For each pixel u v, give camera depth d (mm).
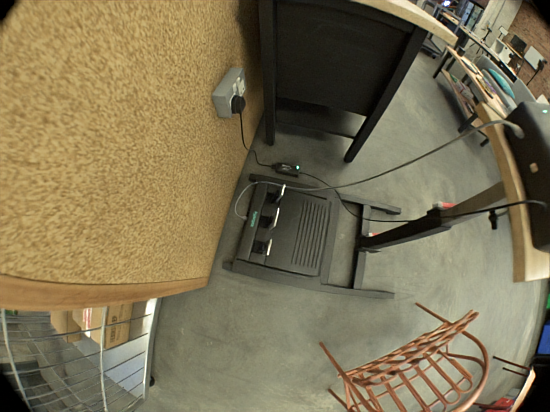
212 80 415
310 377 563
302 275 676
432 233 351
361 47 408
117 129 199
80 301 149
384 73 460
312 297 702
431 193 866
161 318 649
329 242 744
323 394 522
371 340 615
